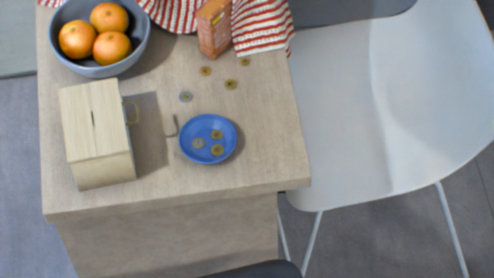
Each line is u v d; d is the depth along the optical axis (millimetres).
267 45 1942
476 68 2051
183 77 1915
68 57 1920
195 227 1959
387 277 2757
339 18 2296
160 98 1890
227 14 1872
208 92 1895
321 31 2276
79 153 1702
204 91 1896
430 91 2181
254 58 1935
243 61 1929
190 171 1802
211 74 1917
